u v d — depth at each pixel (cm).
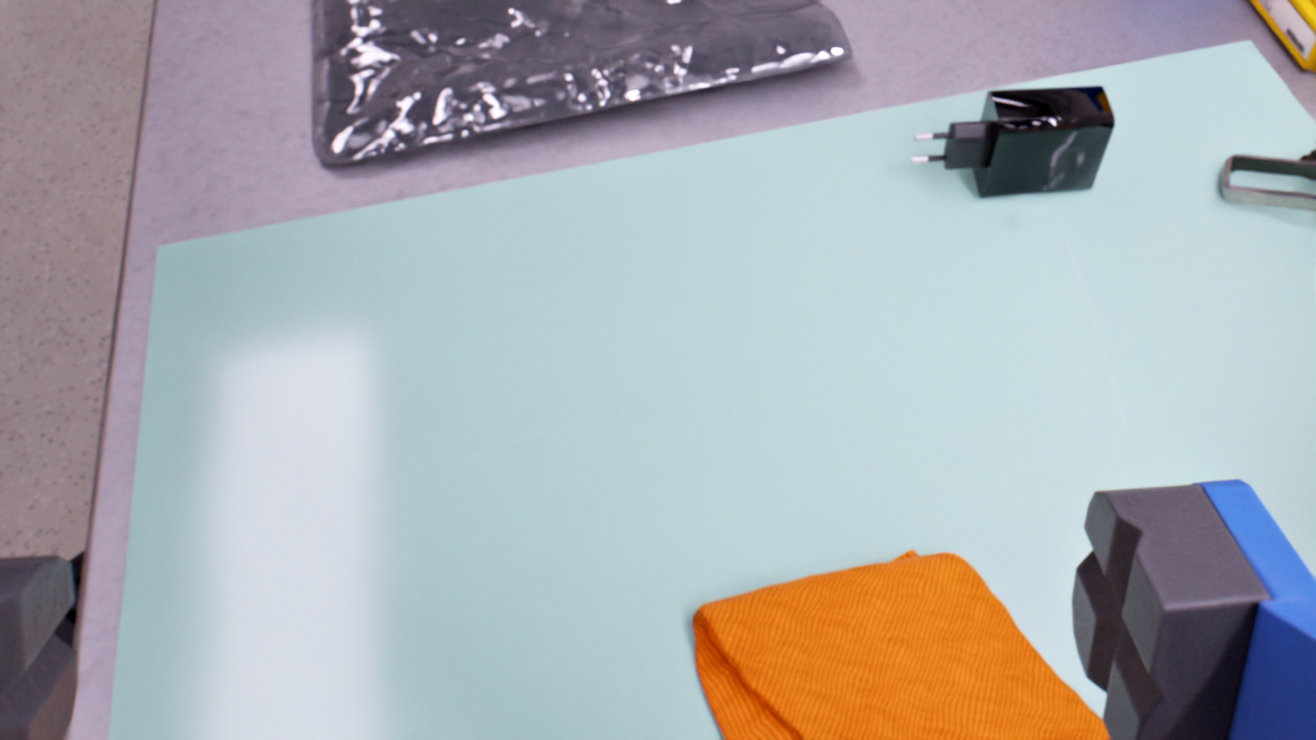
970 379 51.5
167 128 52.8
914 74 65.5
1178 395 53.2
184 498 41.4
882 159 60.1
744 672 39.6
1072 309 55.5
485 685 39.0
